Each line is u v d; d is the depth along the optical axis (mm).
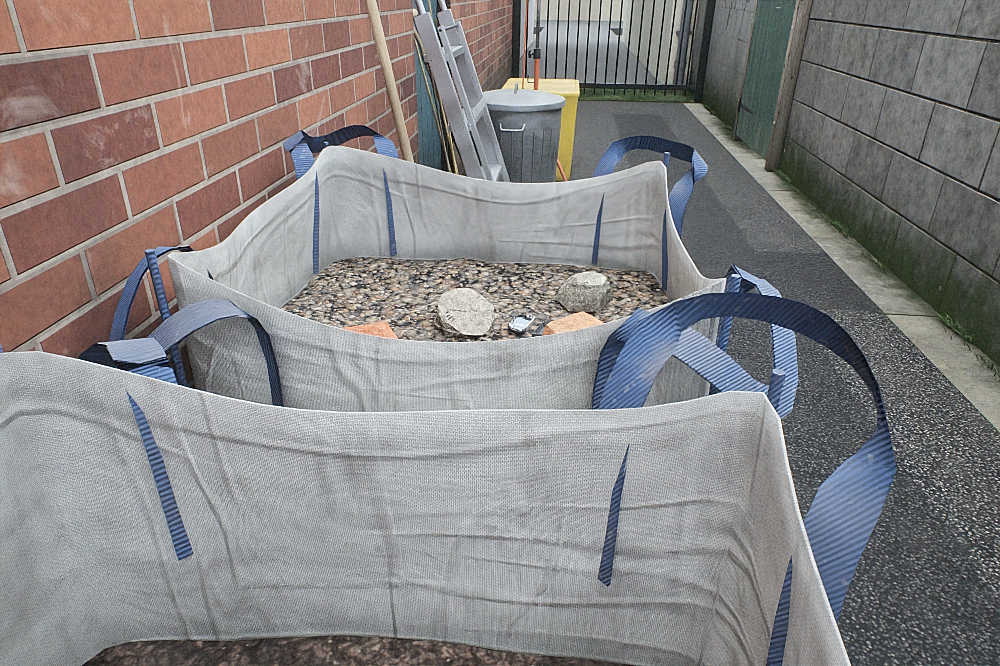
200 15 1128
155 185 1027
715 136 5537
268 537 723
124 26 940
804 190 3969
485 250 1535
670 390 854
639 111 6645
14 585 679
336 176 1460
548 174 3326
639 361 639
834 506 524
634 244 1472
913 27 2827
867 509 509
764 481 598
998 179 2222
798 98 4168
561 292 1340
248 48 1301
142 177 995
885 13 3085
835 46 3636
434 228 1513
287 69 1484
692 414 612
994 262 2215
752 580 638
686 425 618
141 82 982
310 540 725
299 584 769
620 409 627
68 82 841
